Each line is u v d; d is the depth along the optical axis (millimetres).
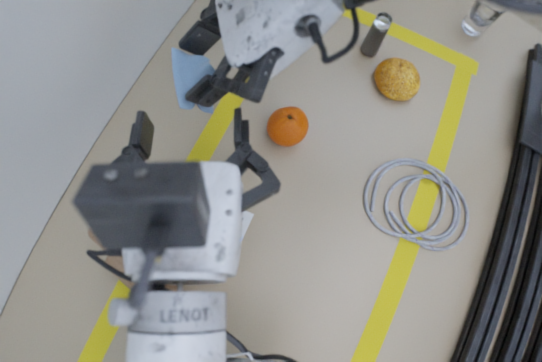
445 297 390
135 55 430
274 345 375
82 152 418
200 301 203
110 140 436
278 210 415
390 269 399
